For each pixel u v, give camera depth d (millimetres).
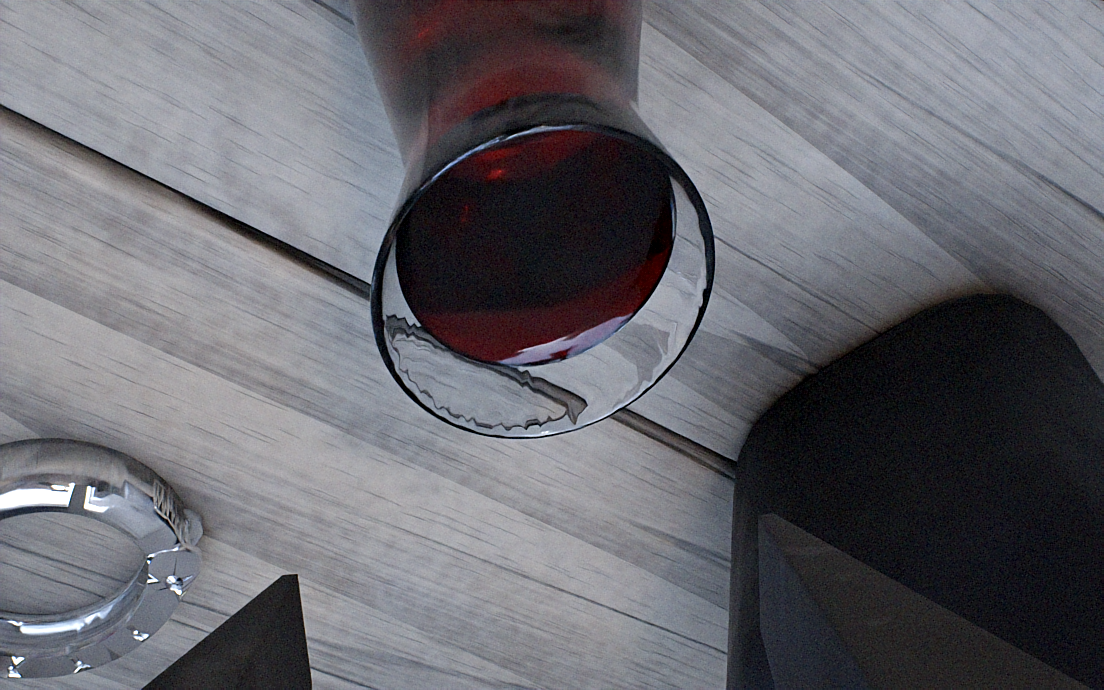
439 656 480
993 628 337
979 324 397
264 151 353
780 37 356
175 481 415
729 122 369
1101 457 359
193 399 398
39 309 372
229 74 339
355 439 416
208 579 441
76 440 400
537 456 431
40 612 439
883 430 386
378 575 452
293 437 412
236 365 393
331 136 354
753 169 379
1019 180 395
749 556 390
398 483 429
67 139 349
